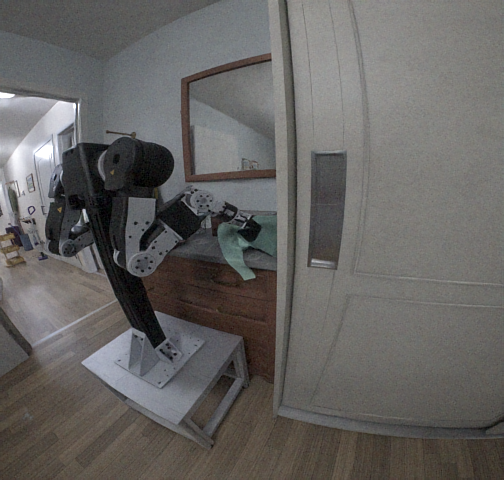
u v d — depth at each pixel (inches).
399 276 12.49
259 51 26.77
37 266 90.46
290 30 8.60
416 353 13.89
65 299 59.94
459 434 13.79
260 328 27.92
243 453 18.75
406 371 14.91
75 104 38.44
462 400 13.38
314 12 7.43
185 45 30.15
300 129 11.50
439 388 14.09
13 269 83.88
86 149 11.61
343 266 13.85
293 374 20.73
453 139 8.30
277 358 17.60
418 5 4.94
